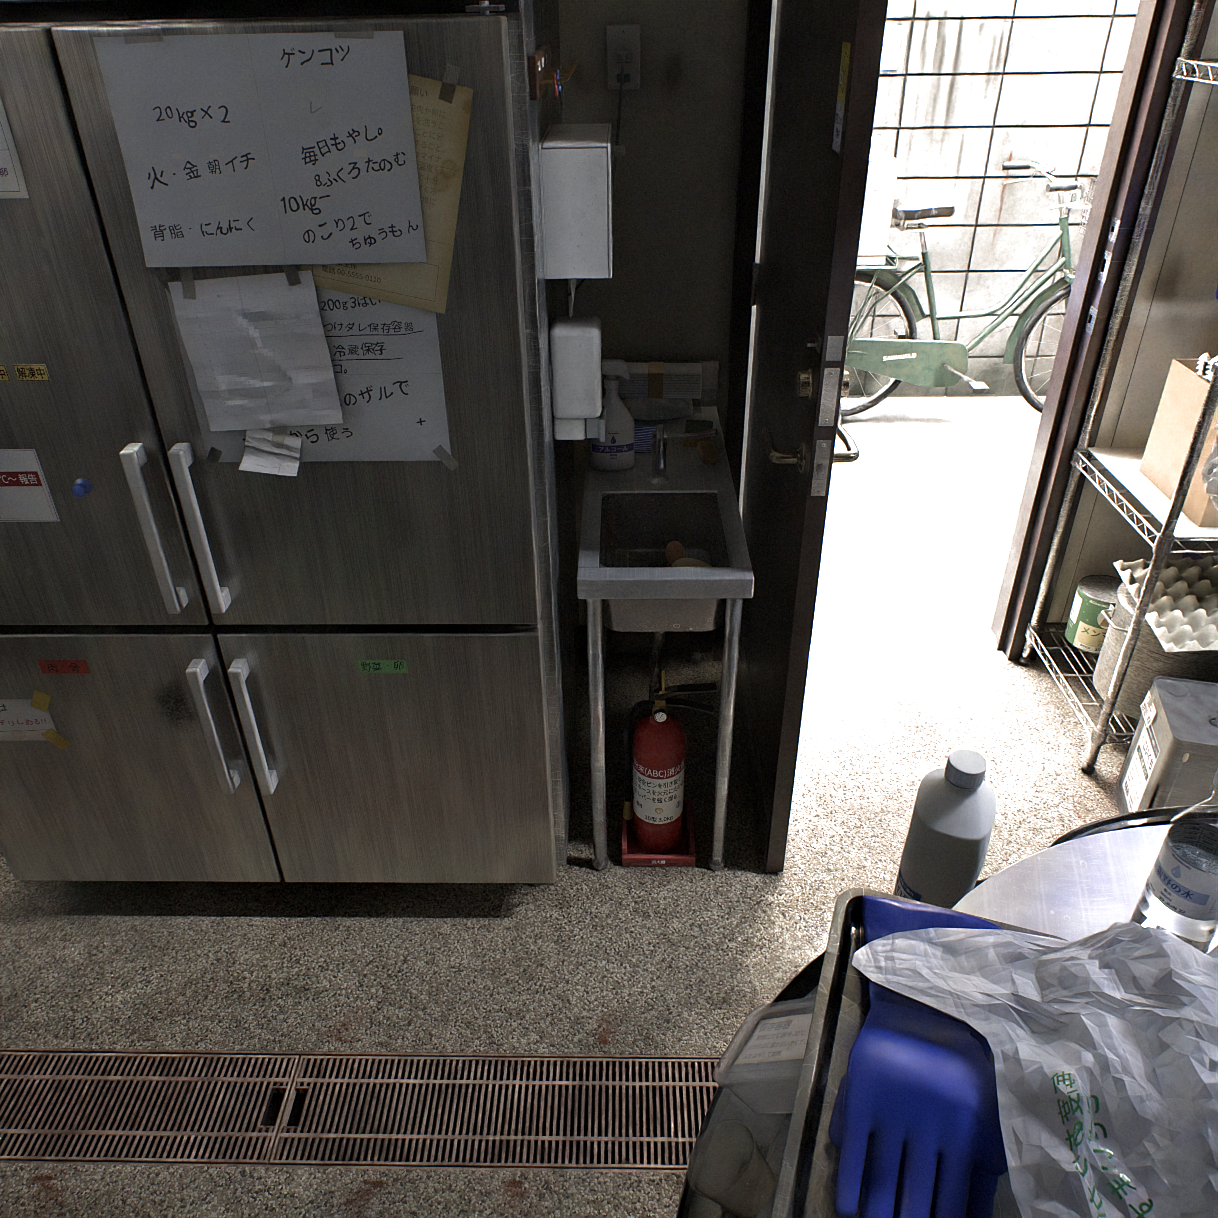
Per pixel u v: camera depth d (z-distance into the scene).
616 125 2.201
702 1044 1.877
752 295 2.342
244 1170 1.689
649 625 1.912
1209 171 2.226
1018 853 2.273
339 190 1.323
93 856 2.046
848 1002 0.862
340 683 1.786
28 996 1.990
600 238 1.548
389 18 1.236
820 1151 0.752
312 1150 1.836
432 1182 1.668
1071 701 2.747
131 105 1.272
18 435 1.534
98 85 1.265
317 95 1.262
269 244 1.357
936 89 4.045
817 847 2.300
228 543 1.632
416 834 1.992
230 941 2.099
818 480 1.695
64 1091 1.817
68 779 1.929
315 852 2.026
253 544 1.632
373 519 1.602
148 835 2.009
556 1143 1.839
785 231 1.923
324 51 1.235
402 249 1.360
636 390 2.396
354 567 1.652
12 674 1.790
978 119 4.101
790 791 2.089
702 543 2.167
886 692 2.795
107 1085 1.826
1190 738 2.089
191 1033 1.914
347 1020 1.934
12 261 1.389
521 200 1.390
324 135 1.287
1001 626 2.916
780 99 1.978
